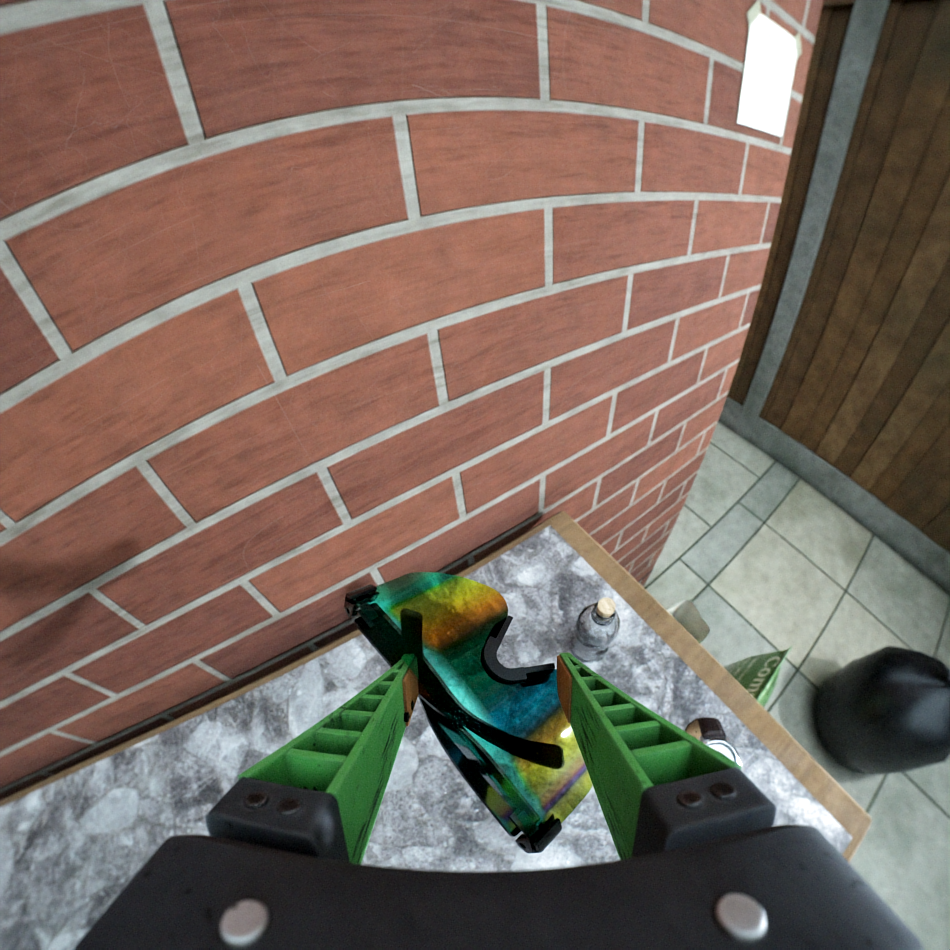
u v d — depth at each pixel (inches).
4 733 8.68
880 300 36.58
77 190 4.36
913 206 27.68
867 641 37.78
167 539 9.69
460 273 10.30
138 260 5.78
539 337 13.35
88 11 2.89
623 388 18.17
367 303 9.42
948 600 37.87
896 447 41.87
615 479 23.51
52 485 6.80
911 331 34.44
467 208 9.16
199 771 11.38
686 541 54.62
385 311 9.83
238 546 11.38
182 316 7.00
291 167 6.44
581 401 16.89
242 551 11.58
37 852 7.97
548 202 10.19
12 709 8.52
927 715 20.18
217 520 10.42
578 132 9.07
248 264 7.23
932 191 25.19
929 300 30.84
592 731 3.59
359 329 9.74
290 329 8.70
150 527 9.15
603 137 9.52
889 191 29.05
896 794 24.50
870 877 20.16
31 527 6.83
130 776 10.81
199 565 10.84
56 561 7.67
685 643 14.17
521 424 15.57
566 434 17.71
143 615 10.42
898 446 41.53
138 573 9.59
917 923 16.20
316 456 11.27
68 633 8.85
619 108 9.04
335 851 1.99
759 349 58.43
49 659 8.75
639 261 13.67
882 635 37.67
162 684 12.56
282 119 5.70
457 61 6.45
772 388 59.17
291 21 4.51
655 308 15.95
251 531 11.37
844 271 39.32
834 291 42.03
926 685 21.42
